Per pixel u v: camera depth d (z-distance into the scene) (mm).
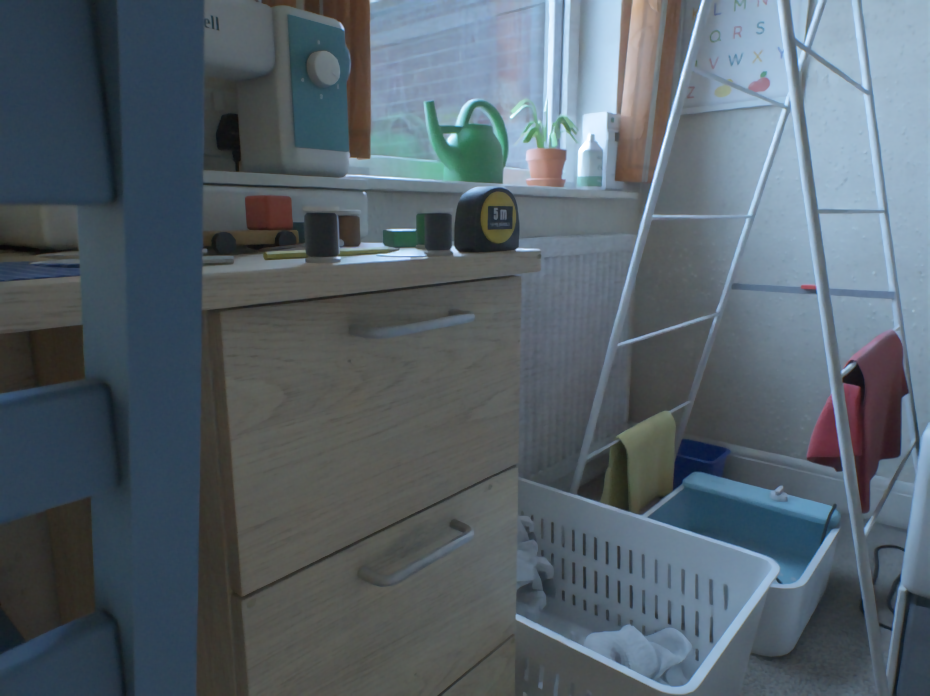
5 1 173
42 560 834
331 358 543
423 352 628
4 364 734
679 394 1976
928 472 958
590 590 1218
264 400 499
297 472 532
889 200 1556
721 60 1745
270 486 514
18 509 209
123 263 206
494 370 719
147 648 257
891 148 1538
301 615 556
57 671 242
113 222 205
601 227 1806
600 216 1793
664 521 1443
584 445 1279
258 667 529
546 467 1562
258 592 520
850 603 1325
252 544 508
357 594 604
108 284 215
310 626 565
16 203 183
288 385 514
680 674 1086
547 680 865
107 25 187
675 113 1063
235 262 523
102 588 263
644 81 1689
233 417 481
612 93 1779
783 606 1125
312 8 932
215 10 717
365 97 1005
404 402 617
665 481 1568
